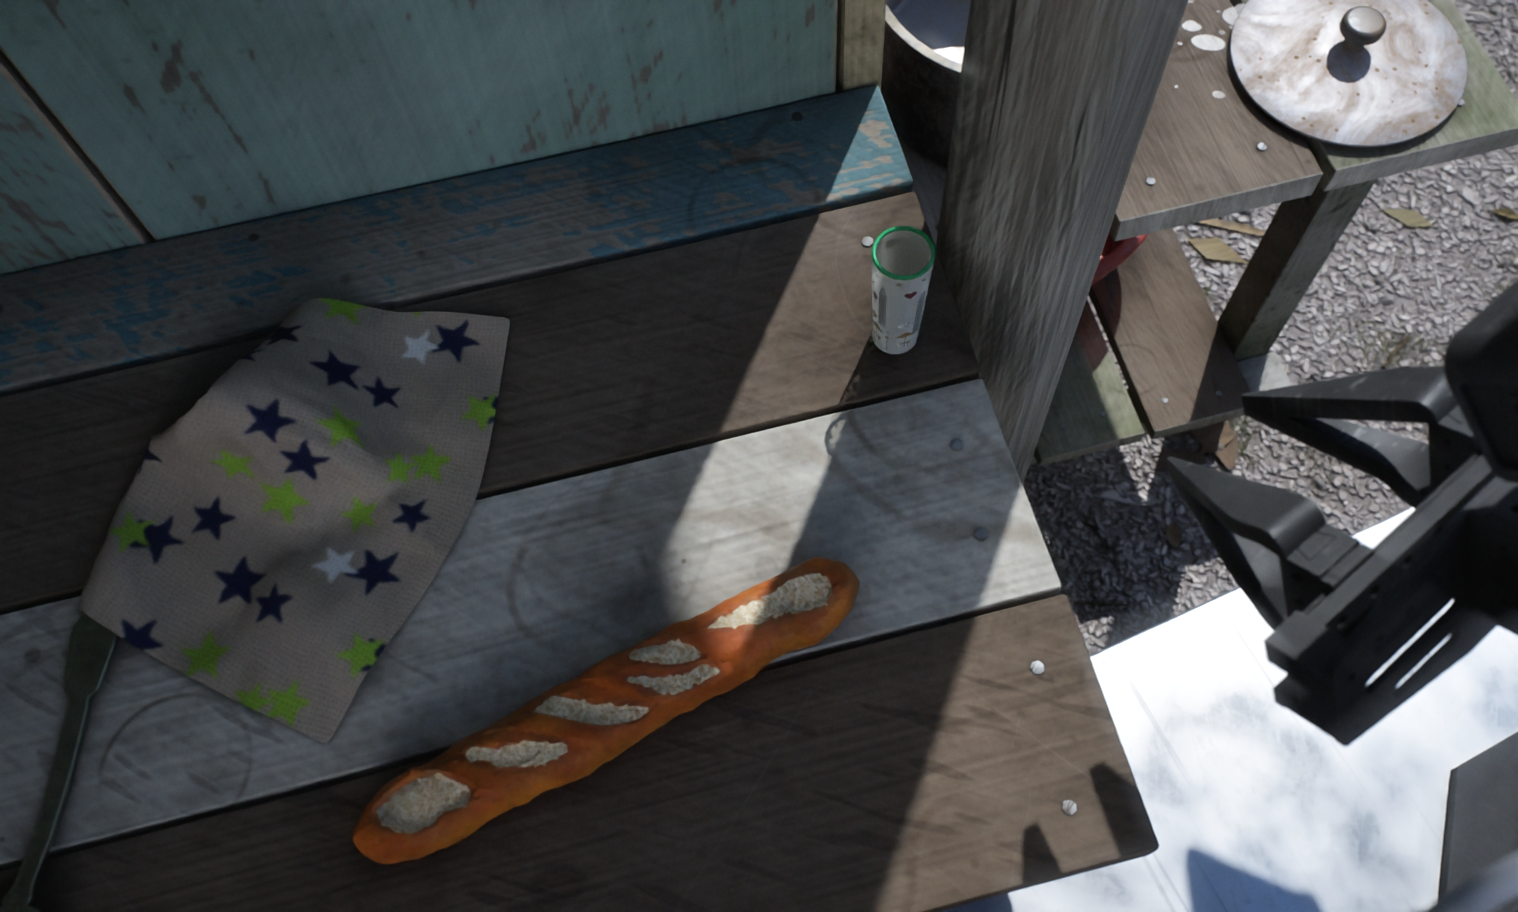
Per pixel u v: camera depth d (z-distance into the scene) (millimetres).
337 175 712
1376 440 469
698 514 639
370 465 636
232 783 590
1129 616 1477
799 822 573
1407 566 406
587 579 626
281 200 718
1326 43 974
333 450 628
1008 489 639
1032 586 617
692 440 657
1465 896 257
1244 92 978
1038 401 863
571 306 693
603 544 634
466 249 710
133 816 585
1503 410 334
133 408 674
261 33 616
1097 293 1439
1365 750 702
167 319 697
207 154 675
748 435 657
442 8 629
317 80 649
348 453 631
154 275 709
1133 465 1559
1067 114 591
